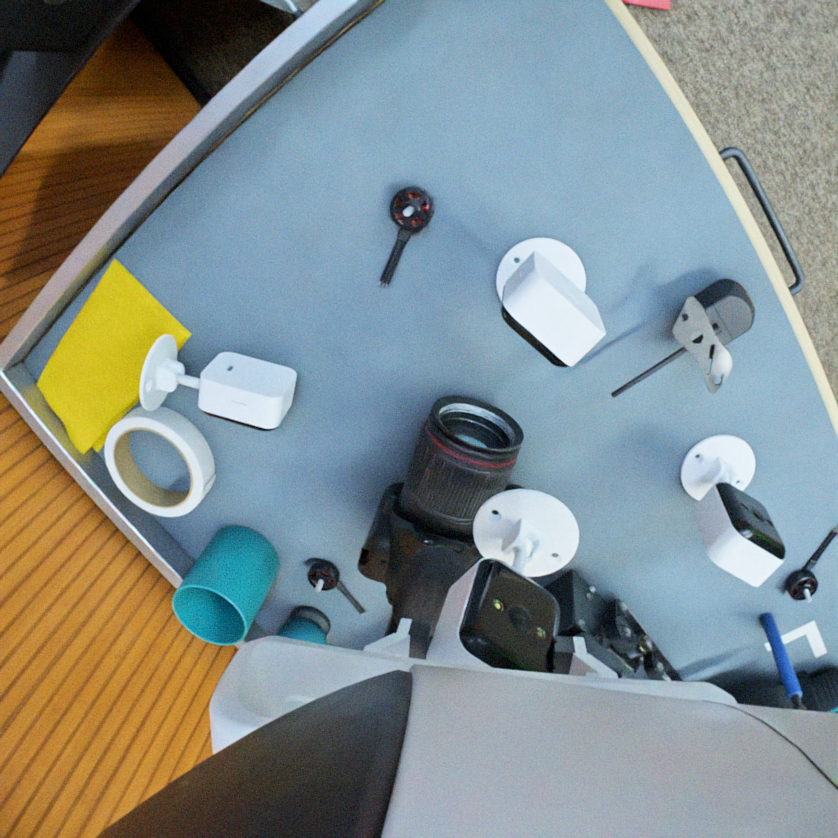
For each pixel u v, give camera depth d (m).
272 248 0.430
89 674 0.459
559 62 0.345
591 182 0.375
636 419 0.441
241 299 0.451
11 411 0.519
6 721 0.376
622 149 0.362
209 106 0.364
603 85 0.346
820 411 0.412
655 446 0.448
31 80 0.366
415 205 0.386
